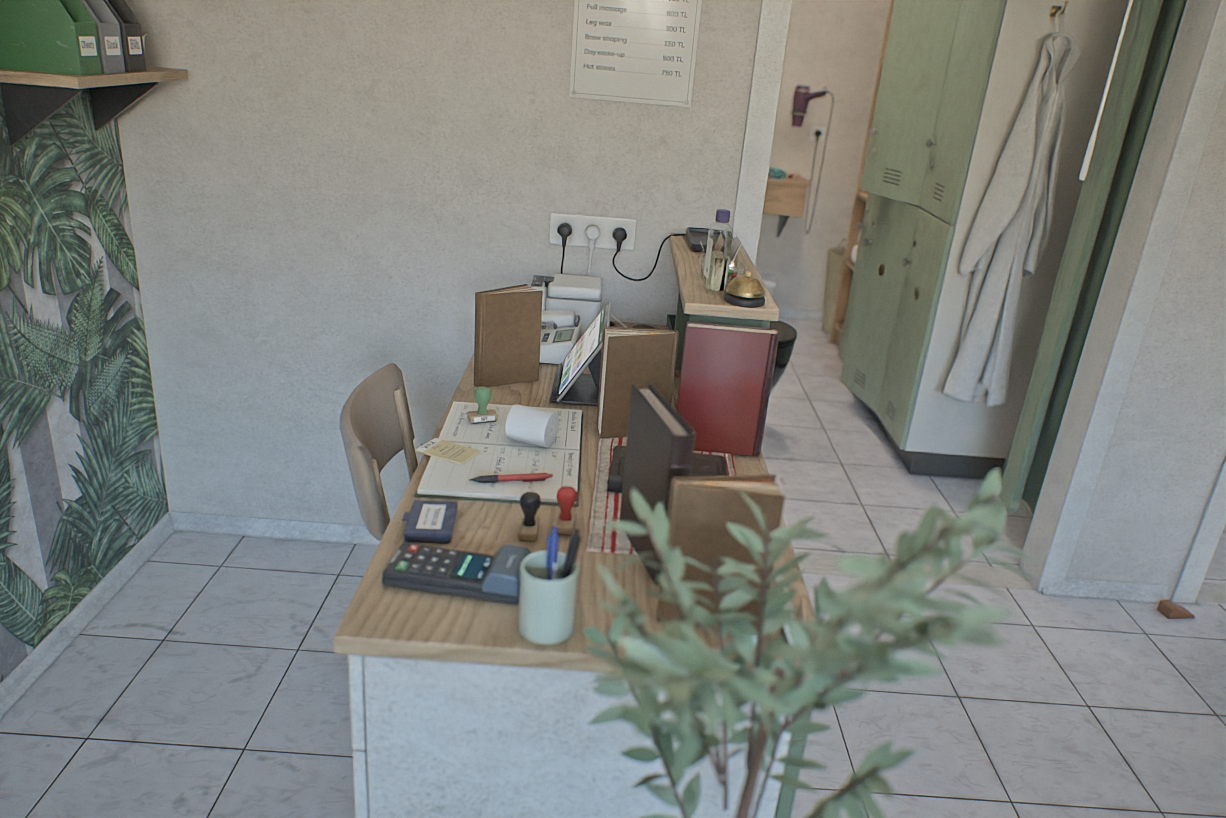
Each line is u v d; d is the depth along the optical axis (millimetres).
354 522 2630
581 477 1518
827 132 4585
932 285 3138
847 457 3484
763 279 5097
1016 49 2801
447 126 2194
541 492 1434
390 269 2334
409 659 1101
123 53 1879
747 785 875
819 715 2107
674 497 1085
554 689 1117
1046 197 2869
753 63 2131
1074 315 2648
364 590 1169
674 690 644
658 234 2292
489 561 1210
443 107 2177
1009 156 2820
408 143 2210
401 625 1108
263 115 2188
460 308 2373
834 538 2888
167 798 1738
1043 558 2666
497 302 1803
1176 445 2508
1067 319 2546
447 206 2269
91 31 1749
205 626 2227
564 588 1069
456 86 2157
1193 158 2194
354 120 2190
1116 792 1955
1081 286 2620
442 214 2277
